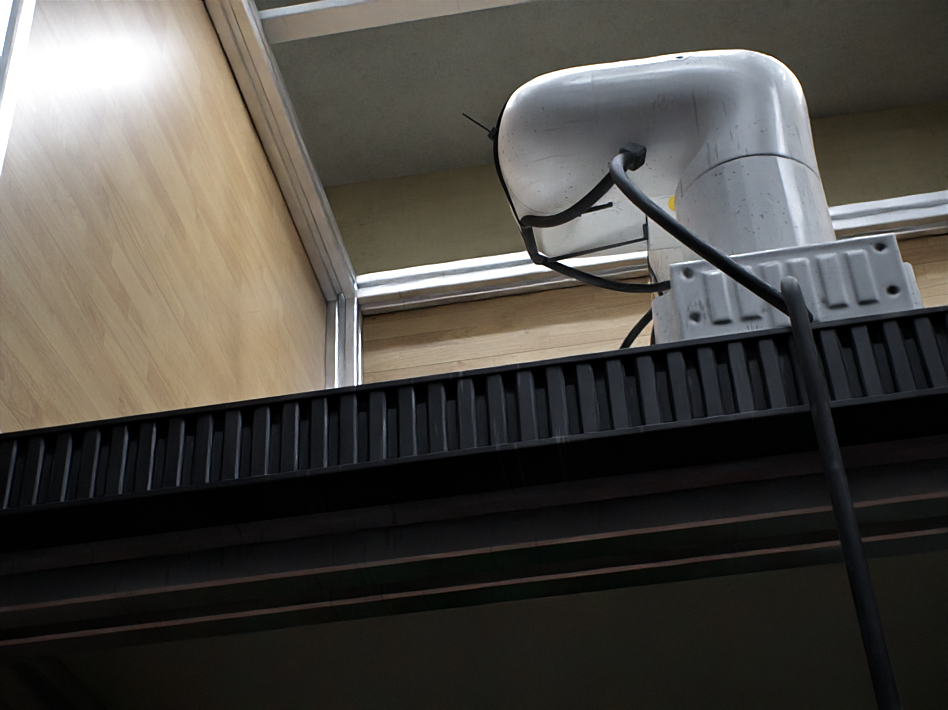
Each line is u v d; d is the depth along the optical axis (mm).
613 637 789
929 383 569
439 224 3108
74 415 995
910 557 730
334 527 635
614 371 596
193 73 1412
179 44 1377
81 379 1016
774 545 617
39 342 953
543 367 603
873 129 3085
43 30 1037
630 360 602
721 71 802
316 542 619
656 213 662
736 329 651
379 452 592
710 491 602
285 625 650
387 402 610
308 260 1819
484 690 838
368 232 3124
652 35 2916
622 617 769
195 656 783
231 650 779
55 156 1026
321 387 1792
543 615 763
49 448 625
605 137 801
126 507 602
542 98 811
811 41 2950
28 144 981
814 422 523
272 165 1684
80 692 795
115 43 1191
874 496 588
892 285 652
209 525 617
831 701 875
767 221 734
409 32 2879
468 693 840
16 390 907
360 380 1841
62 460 616
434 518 629
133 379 1122
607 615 766
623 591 745
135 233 1174
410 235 3101
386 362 1869
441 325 1889
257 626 649
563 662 812
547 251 995
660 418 580
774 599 761
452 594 633
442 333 1881
